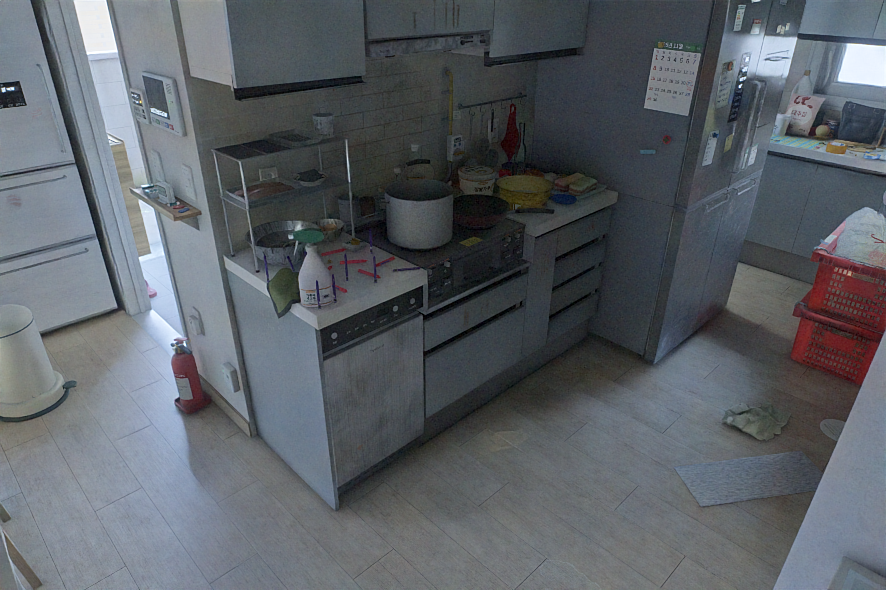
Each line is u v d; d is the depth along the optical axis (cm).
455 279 230.5
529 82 309.2
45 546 209.9
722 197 294.9
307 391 206.7
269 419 244.4
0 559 113.9
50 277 319.0
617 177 288.6
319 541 213.6
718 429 267.8
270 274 207.7
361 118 243.3
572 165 304.9
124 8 206.2
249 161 215.5
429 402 243.3
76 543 211.3
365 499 231.0
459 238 238.2
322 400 200.1
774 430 261.7
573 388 294.2
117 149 326.3
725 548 211.5
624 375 304.0
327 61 186.1
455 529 218.7
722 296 352.4
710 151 264.2
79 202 316.3
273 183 215.8
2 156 285.1
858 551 107.5
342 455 217.4
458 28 218.9
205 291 242.2
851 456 102.9
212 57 175.6
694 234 285.5
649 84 261.6
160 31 190.8
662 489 236.2
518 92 305.9
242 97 174.6
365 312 199.5
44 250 312.6
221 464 246.8
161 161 229.4
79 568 202.3
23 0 269.7
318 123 212.9
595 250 297.6
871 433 99.3
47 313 324.2
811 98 391.4
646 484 238.6
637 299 303.6
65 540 212.4
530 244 254.9
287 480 239.4
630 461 249.9
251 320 222.3
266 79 174.2
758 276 405.8
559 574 202.3
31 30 275.8
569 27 263.6
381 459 234.8
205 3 167.9
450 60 266.0
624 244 298.3
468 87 279.7
